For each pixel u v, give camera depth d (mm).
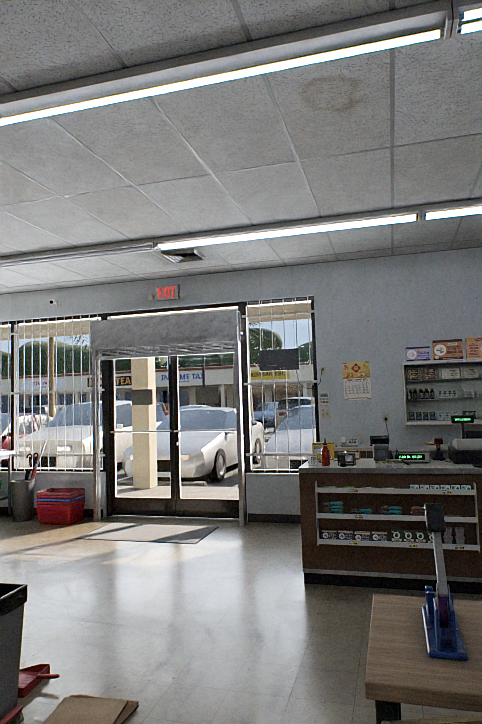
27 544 5621
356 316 6158
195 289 6717
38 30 2271
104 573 4571
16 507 6755
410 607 1448
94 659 3028
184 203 4297
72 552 5259
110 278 6764
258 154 3483
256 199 4258
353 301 6178
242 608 3705
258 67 2443
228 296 6594
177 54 2459
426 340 5935
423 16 2189
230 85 2711
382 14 2224
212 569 4589
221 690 2661
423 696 1046
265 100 2858
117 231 4936
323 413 6185
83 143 3266
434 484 3910
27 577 4528
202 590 4084
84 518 6831
